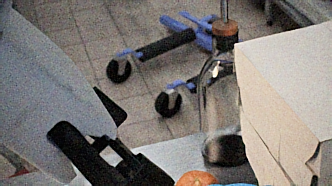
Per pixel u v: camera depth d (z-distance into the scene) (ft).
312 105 1.770
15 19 1.064
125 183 1.109
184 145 2.988
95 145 1.161
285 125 1.810
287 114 1.790
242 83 2.065
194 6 11.485
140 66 9.665
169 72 9.431
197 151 2.939
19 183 2.837
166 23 10.432
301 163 1.788
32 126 1.030
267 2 10.287
